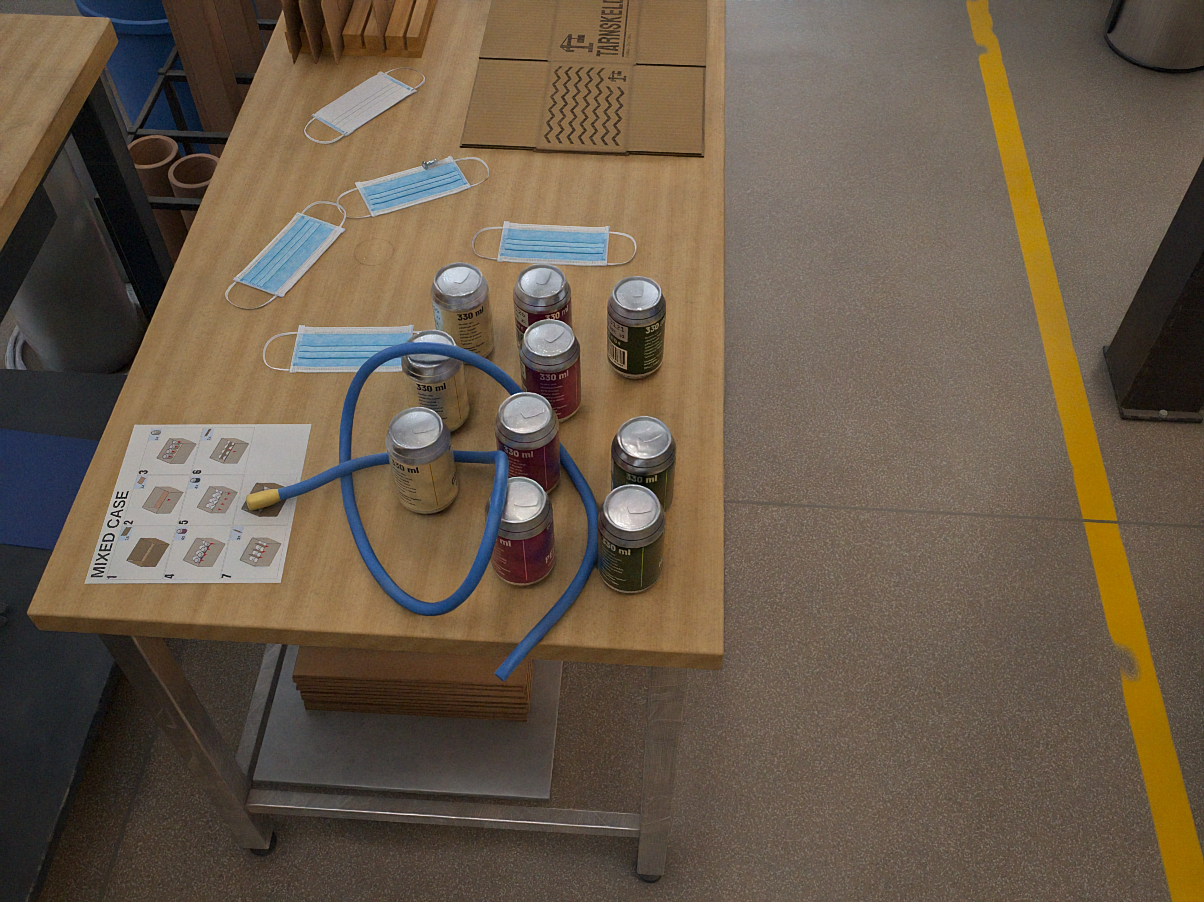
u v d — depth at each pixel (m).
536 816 1.649
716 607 1.180
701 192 1.578
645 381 1.368
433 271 1.484
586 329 1.420
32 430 2.098
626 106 1.685
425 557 1.218
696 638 1.158
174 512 1.253
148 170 2.017
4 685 1.788
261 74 1.747
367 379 1.371
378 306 1.445
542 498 1.129
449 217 1.548
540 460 1.204
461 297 1.297
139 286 1.928
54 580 1.201
